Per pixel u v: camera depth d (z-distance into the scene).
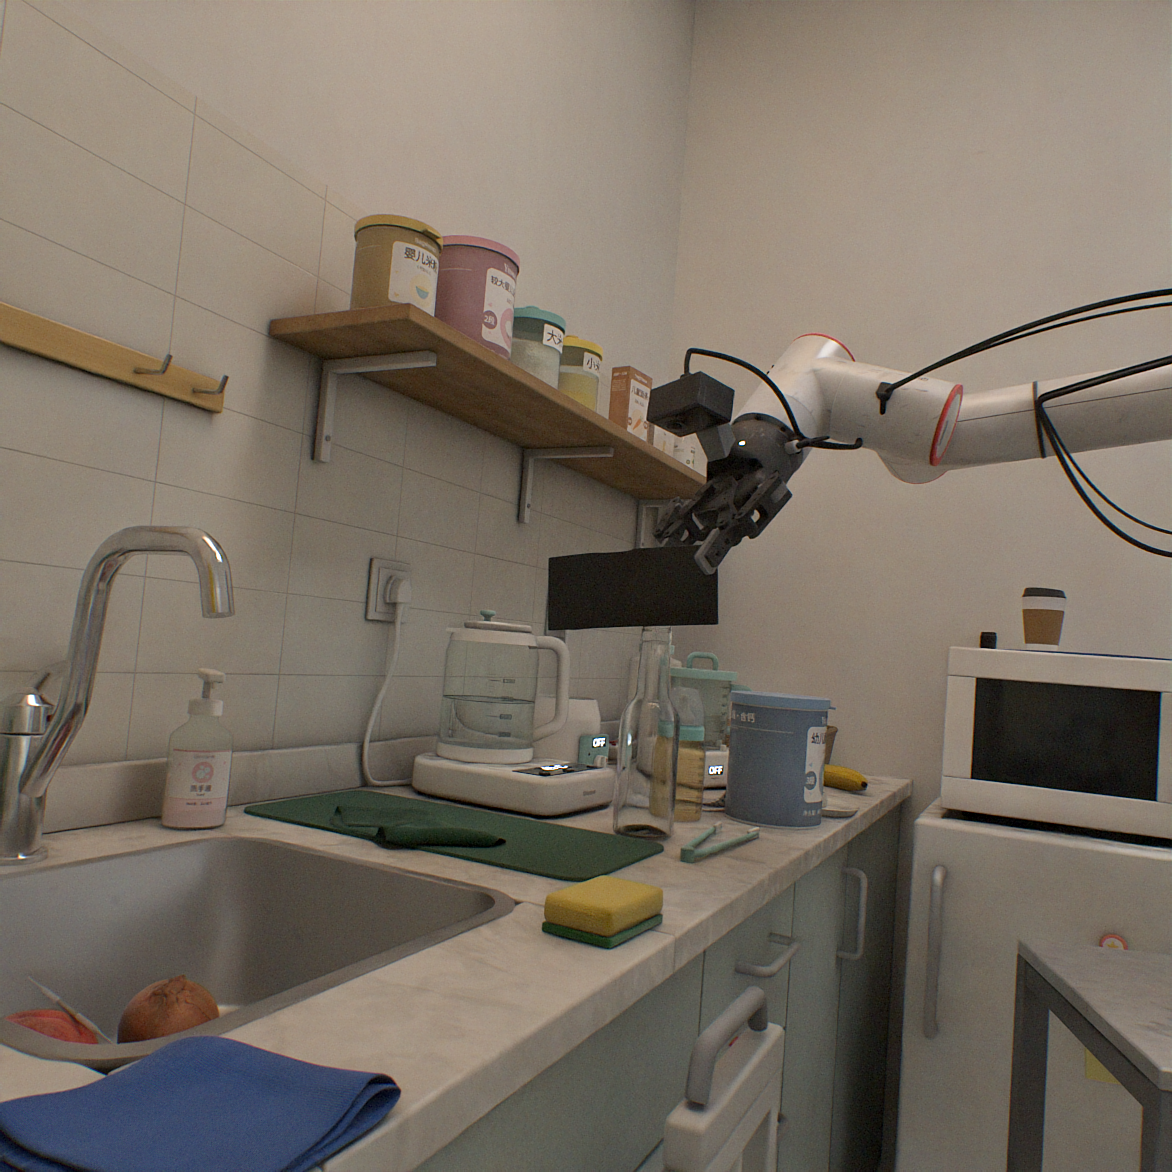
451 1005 0.536
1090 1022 0.802
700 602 0.807
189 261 0.996
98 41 0.894
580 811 1.201
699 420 0.829
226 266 1.040
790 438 0.866
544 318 1.369
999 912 1.299
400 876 0.817
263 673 1.113
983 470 1.857
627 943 0.675
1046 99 1.866
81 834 0.873
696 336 2.167
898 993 1.843
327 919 0.844
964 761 1.379
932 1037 1.292
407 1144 0.413
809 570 1.998
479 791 1.165
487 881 0.817
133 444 0.946
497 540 1.561
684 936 0.720
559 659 1.325
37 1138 0.354
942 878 1.303
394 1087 0.410
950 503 1.880
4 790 0.756
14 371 0.836
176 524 0.996
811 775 1.200
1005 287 1.869
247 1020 0.491
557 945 0.658
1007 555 1.823
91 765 0.905
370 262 1.084
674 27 2.137
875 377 0.882
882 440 0.885
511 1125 0.534
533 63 1.599
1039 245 1.847
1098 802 1.301
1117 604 1.731
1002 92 1.905
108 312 0.915
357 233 1.112
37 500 0.860
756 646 2.036
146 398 0.957
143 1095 0.396
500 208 1.527
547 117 1.648
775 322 2.082
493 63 1.491
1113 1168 1.212
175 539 0.700
